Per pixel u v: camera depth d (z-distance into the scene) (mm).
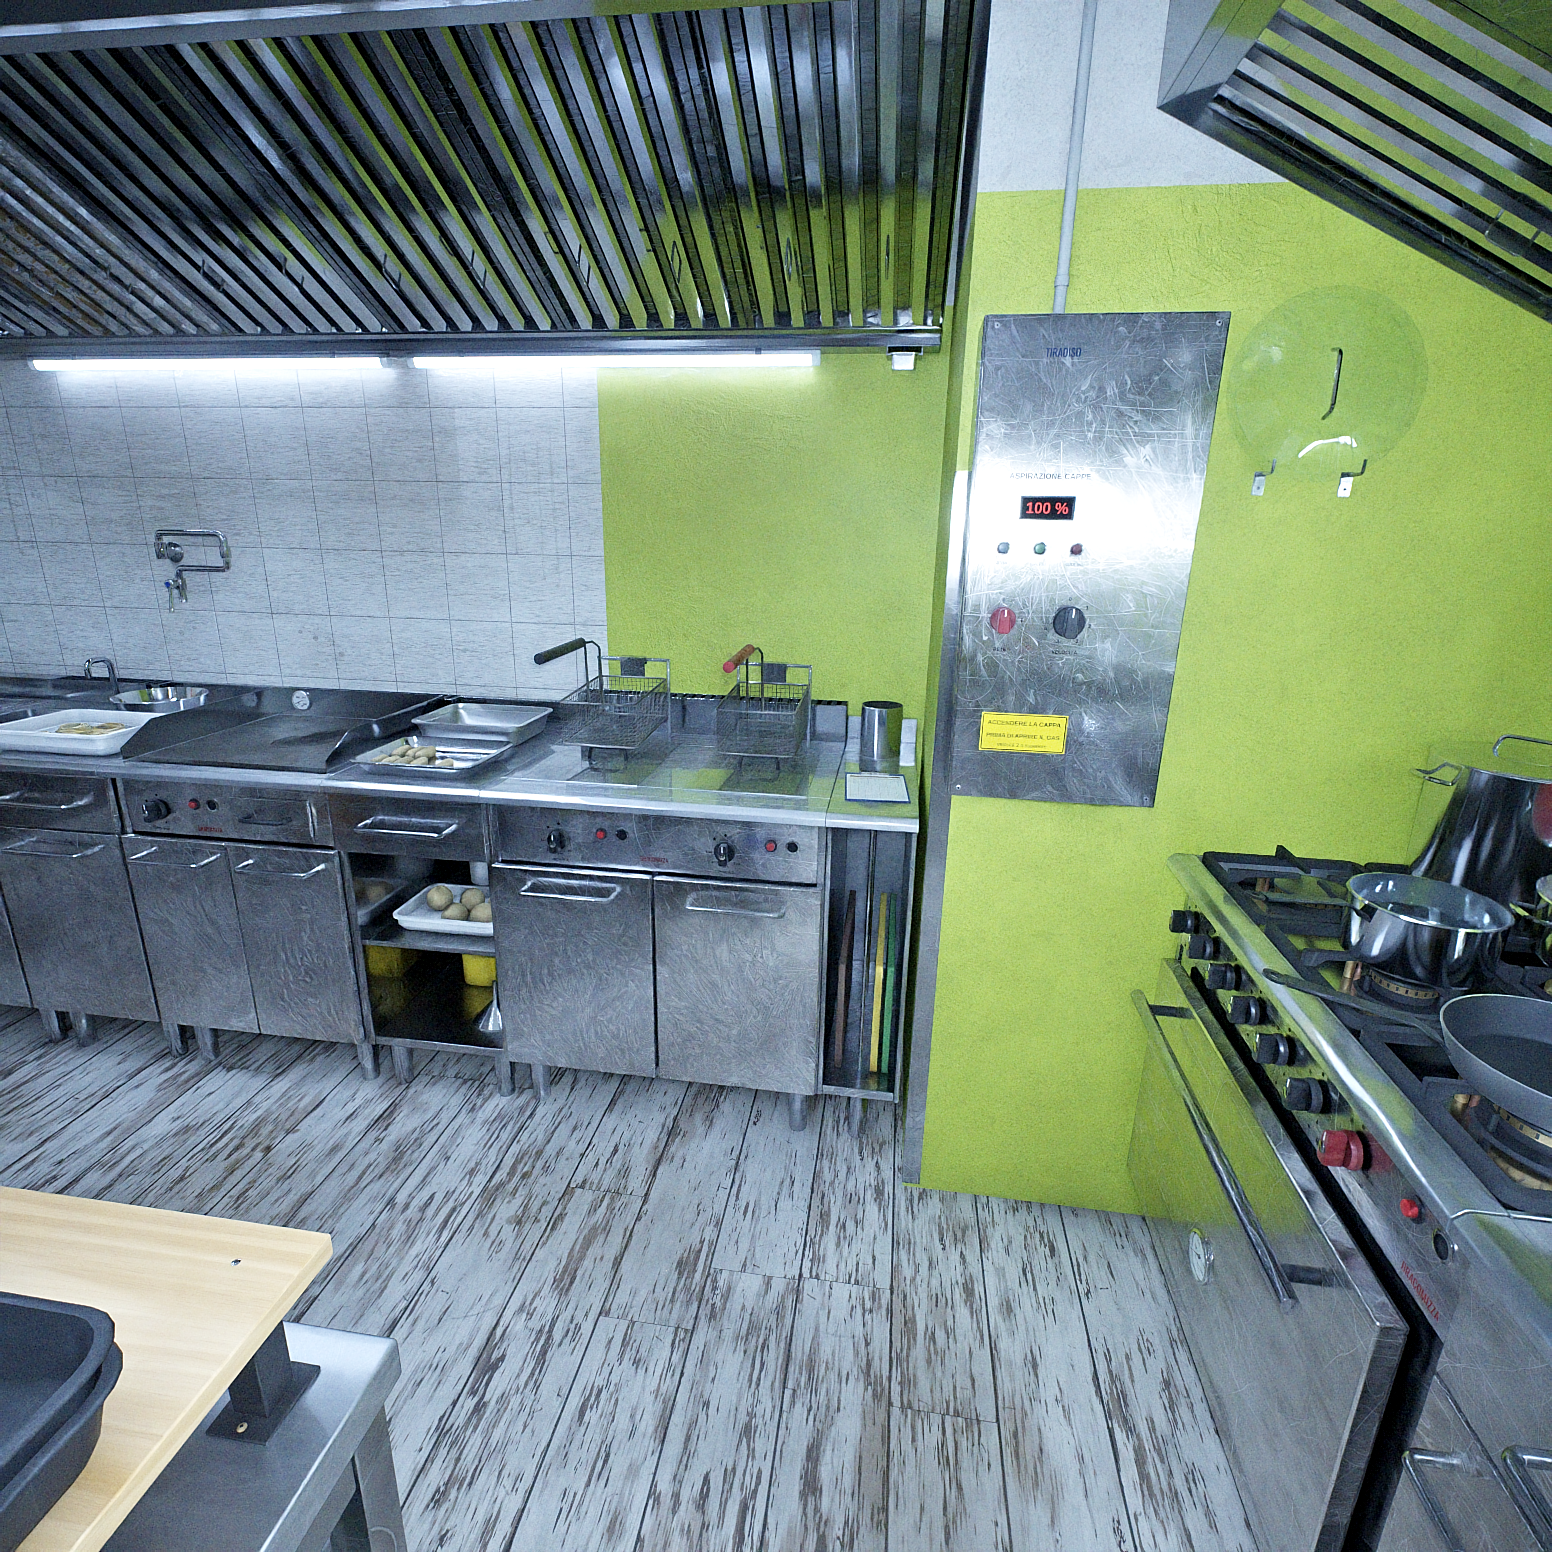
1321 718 1554
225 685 2695
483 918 2205
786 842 1890
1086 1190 1916
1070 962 1764
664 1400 1490
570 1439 1424
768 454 2285
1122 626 1426
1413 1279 902
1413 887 1228
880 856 2548
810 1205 1923
